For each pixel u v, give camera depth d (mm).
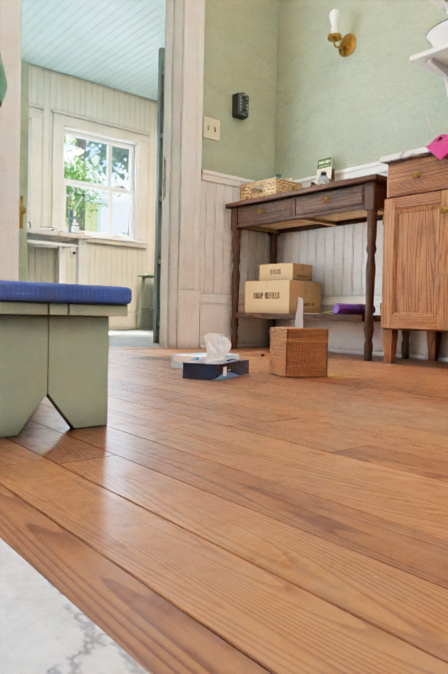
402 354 2743
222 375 1690
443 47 2387
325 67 3208
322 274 3226
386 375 1928
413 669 315
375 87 2955
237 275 3232
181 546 474
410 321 2319
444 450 843
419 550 477
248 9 3342
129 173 6460
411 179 2315
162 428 955
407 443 885
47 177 5780
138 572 424
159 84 3571
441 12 2676
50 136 5783
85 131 6017
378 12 2941
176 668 311
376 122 2951
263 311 3097
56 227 5835
